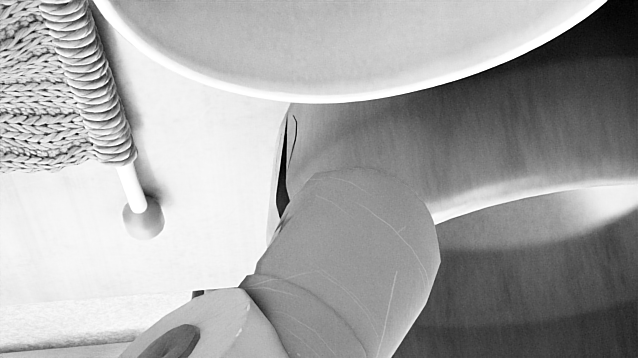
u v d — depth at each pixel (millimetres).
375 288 124
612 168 329
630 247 469
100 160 451
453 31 322
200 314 120
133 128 454
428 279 130
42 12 385
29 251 519
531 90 337
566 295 475
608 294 469
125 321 2379
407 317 128
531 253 482
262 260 124
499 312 475
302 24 325
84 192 486
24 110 429
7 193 481
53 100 425
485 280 479
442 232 478
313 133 372
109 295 558
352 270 123
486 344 468
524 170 330
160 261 536
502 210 480
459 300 474
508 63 341
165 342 119
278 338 117
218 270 548
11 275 534
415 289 128
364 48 325
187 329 118
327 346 119
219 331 115
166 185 487
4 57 391
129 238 518
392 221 128
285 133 422
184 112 448
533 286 478
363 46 325
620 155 330
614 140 331
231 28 316
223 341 112
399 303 126
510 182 330
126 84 432
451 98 342
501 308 476
